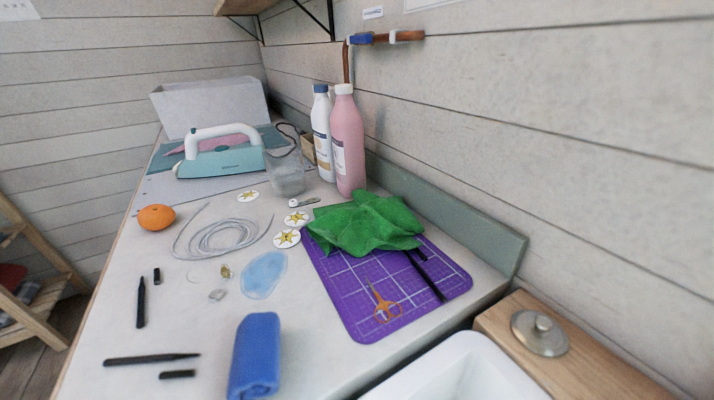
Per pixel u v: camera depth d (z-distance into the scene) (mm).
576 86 279
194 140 741
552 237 352
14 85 1138
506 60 334
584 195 304
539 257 378
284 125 1293
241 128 766
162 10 1252
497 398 340
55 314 1515
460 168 457
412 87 501
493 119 380
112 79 1276
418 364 335
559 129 306
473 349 348
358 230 515
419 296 396
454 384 381
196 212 634
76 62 1195
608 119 265
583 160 294
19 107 1173
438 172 510
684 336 265
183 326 377
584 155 292
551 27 293
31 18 1079
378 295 398
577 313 354
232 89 1200
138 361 330
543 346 329
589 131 281
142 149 1459
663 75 225
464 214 459
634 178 261
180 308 404
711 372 255
